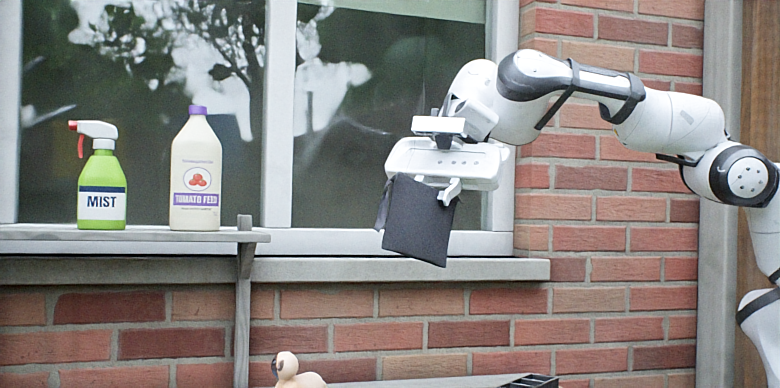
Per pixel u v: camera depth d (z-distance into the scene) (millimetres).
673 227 2029
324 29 3253
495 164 1269
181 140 1483
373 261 1717
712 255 2002
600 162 1953
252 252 1541
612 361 1968
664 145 1377
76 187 2934
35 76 2885
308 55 3230
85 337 1552
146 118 3017
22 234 1363
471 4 2040
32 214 2884
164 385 1603
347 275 1697
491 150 1292
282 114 1763
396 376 1774
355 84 3299
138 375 1586
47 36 2898
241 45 3138
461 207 2992
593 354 1949
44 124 2896
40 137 2892
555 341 1912
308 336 1704
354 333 1740
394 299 1771
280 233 1763
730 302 1967
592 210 1946
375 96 3329
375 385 1697
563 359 1920
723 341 1963
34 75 2884
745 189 1321
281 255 1759
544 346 1902
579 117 1932
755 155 1321
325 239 1798
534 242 1891
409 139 1352
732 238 1968
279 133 1761
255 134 3159
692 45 2046
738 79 1972
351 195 3296
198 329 1626
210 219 1498
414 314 1788
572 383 1929
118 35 2981
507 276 1828
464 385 1720
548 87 1295
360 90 3307
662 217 2017
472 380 1772
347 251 1816
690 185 1458
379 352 1760
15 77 1580
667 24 2019
